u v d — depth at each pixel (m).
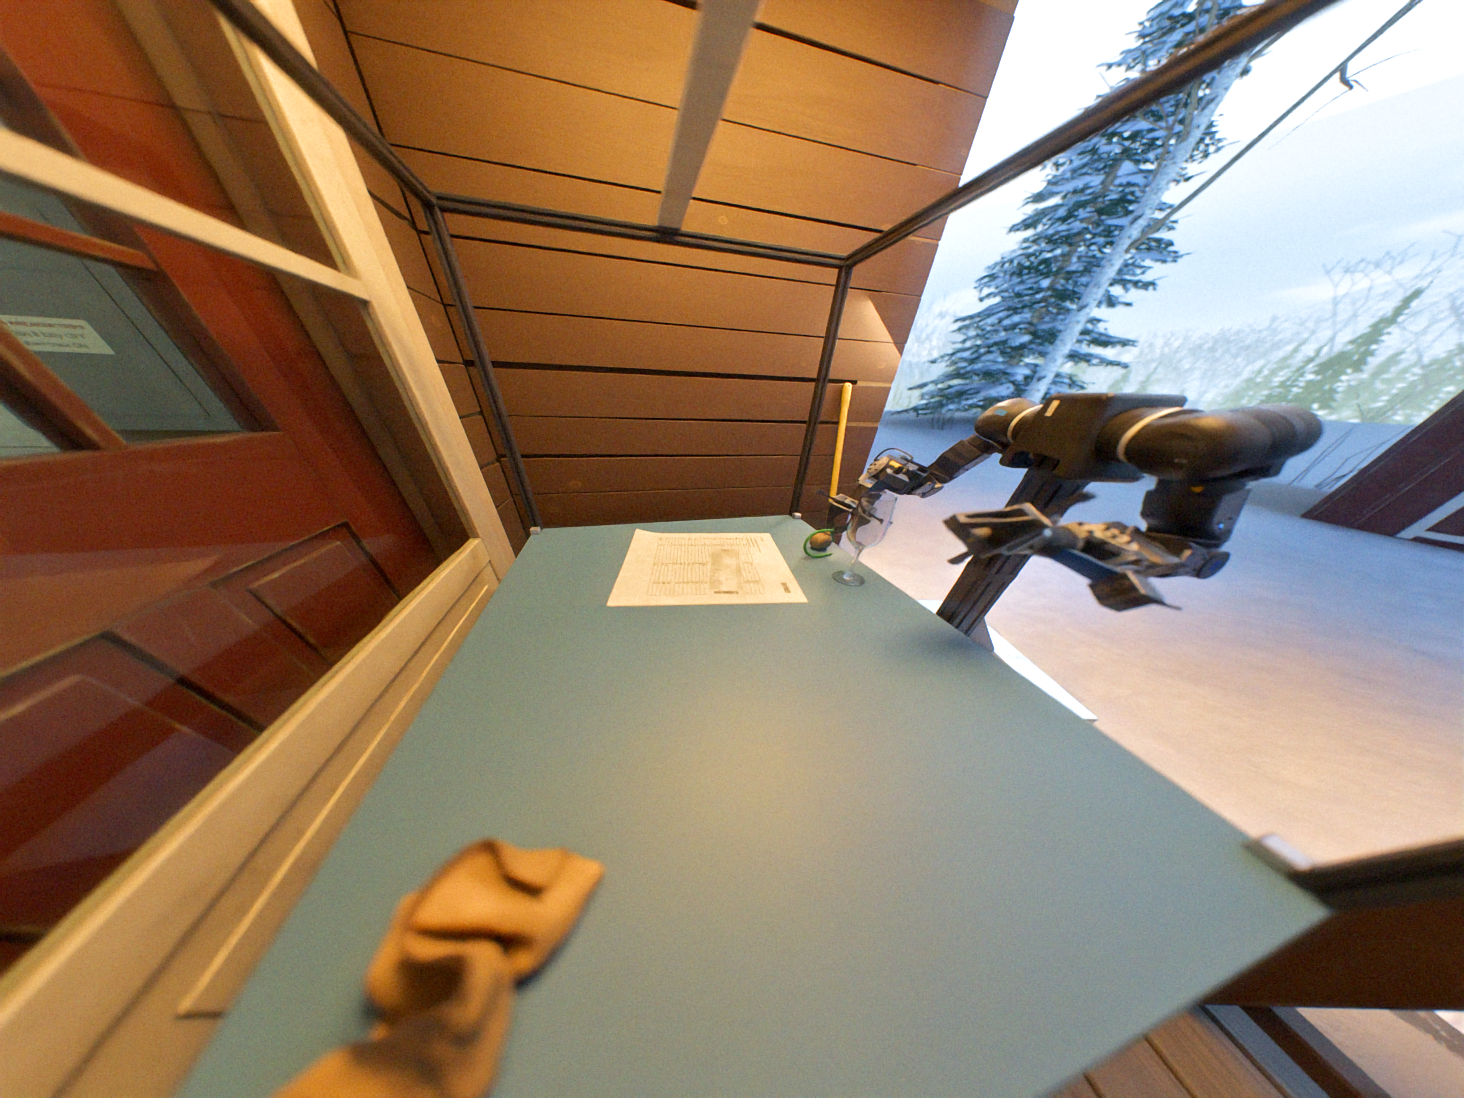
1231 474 0.407
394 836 0.241
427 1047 0.144
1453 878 0.185
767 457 1.228
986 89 0.785
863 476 0.664
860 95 0.746
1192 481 0.412
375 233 0.545
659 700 0.356
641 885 0.221
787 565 0.654
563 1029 0.171
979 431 0.680
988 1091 0.159
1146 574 0.418
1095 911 0.217
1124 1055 0.529
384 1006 0.164
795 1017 0.176
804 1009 0.179
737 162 0.764
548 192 0.725
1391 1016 0.570
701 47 0.250
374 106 0.615
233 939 0.277
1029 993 0.186
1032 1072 0.164
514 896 0.191
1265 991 0.485
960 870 0.234
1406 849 0.202
